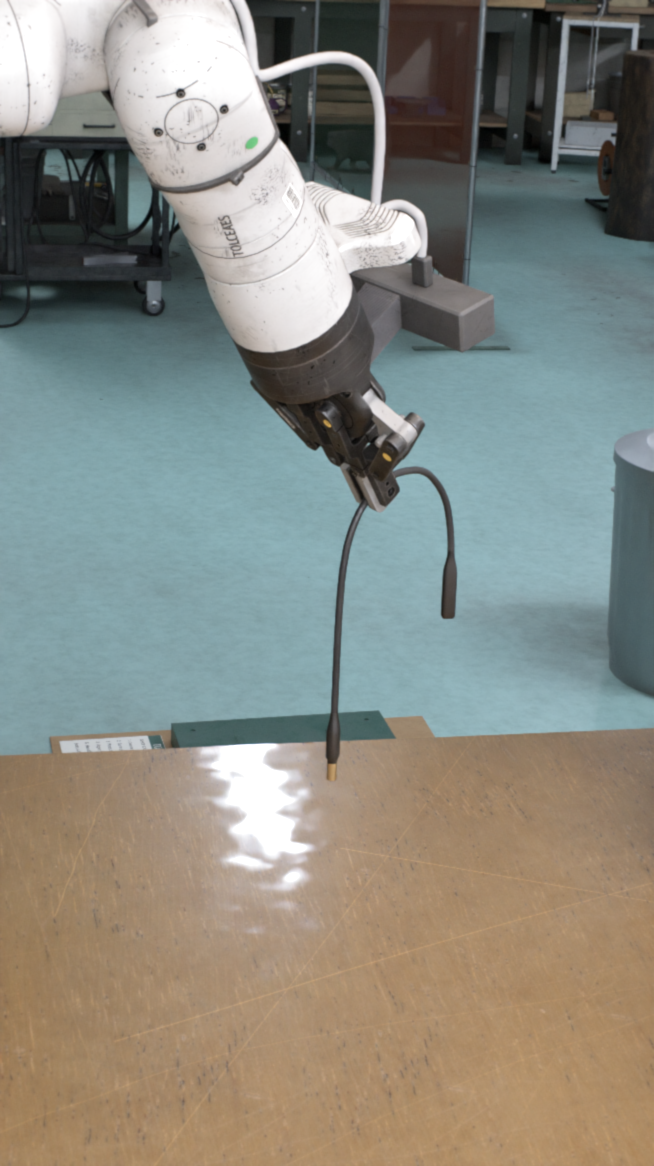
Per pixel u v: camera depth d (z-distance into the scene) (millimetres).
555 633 4162
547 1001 1476
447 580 1264
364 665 3955
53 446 5299
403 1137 1312
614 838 1729
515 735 1924
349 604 4273
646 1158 1301
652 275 7868
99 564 4445
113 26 939
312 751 1871
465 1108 1345
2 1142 1289
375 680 3885
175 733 3513
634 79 8405
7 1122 1309
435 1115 1336
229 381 6022
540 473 5249
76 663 3904
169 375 6061
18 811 1730
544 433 5619
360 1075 1377
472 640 4106
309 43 10135
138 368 6127
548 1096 1362
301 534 4699
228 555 4538
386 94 7580
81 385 5907
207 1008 1449
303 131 10297
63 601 4220
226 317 1050
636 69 8385
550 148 10729
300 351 1053
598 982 1504
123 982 1477
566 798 1799
